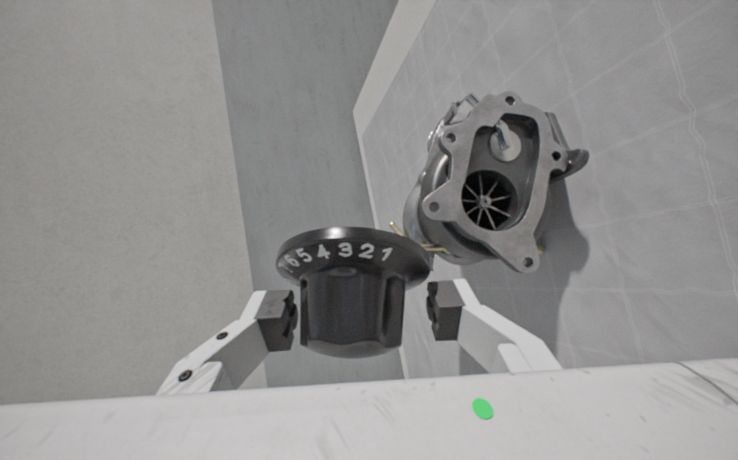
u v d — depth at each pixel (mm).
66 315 658
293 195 877
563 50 293
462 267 506
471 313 89
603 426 50
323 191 911
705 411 52
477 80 409
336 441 50
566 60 291
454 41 442
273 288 820
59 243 671
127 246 715
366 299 82
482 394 57
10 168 660
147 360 698
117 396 669
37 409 59
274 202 854
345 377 854
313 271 88
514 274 396
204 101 826
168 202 759
